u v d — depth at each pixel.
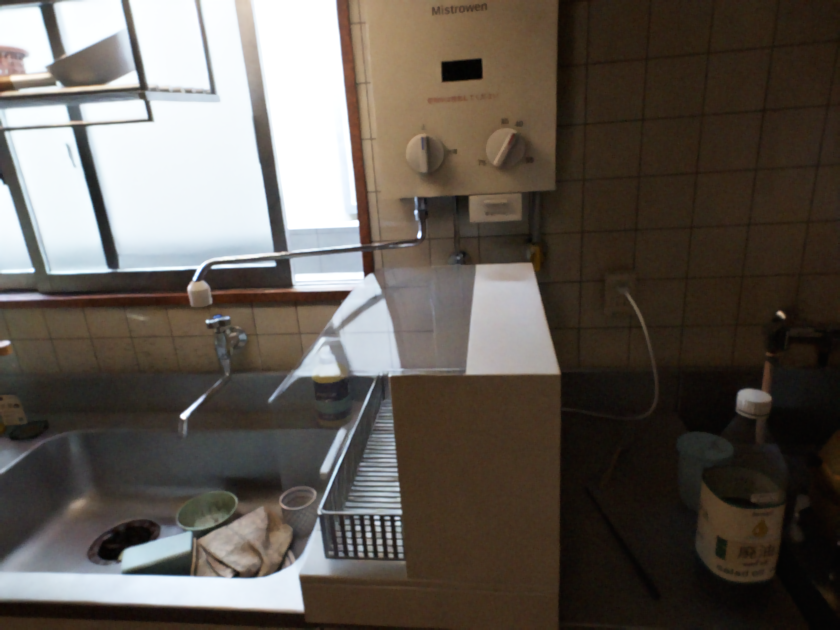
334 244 2.390
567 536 0.871
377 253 1.184
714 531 0.723
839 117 1.003
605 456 1.059
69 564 1.144
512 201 0.970
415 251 1.173
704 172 1.057
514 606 0.691
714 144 1.040
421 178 0.981
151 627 0.836
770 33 0.974
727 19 0.974
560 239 1.129
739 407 0.686
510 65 0.906
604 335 1.184
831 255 1.079
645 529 0.875
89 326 1.327
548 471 0.624
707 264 1.111
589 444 1.099
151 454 1.286
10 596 0.841
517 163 0.945
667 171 1.064
